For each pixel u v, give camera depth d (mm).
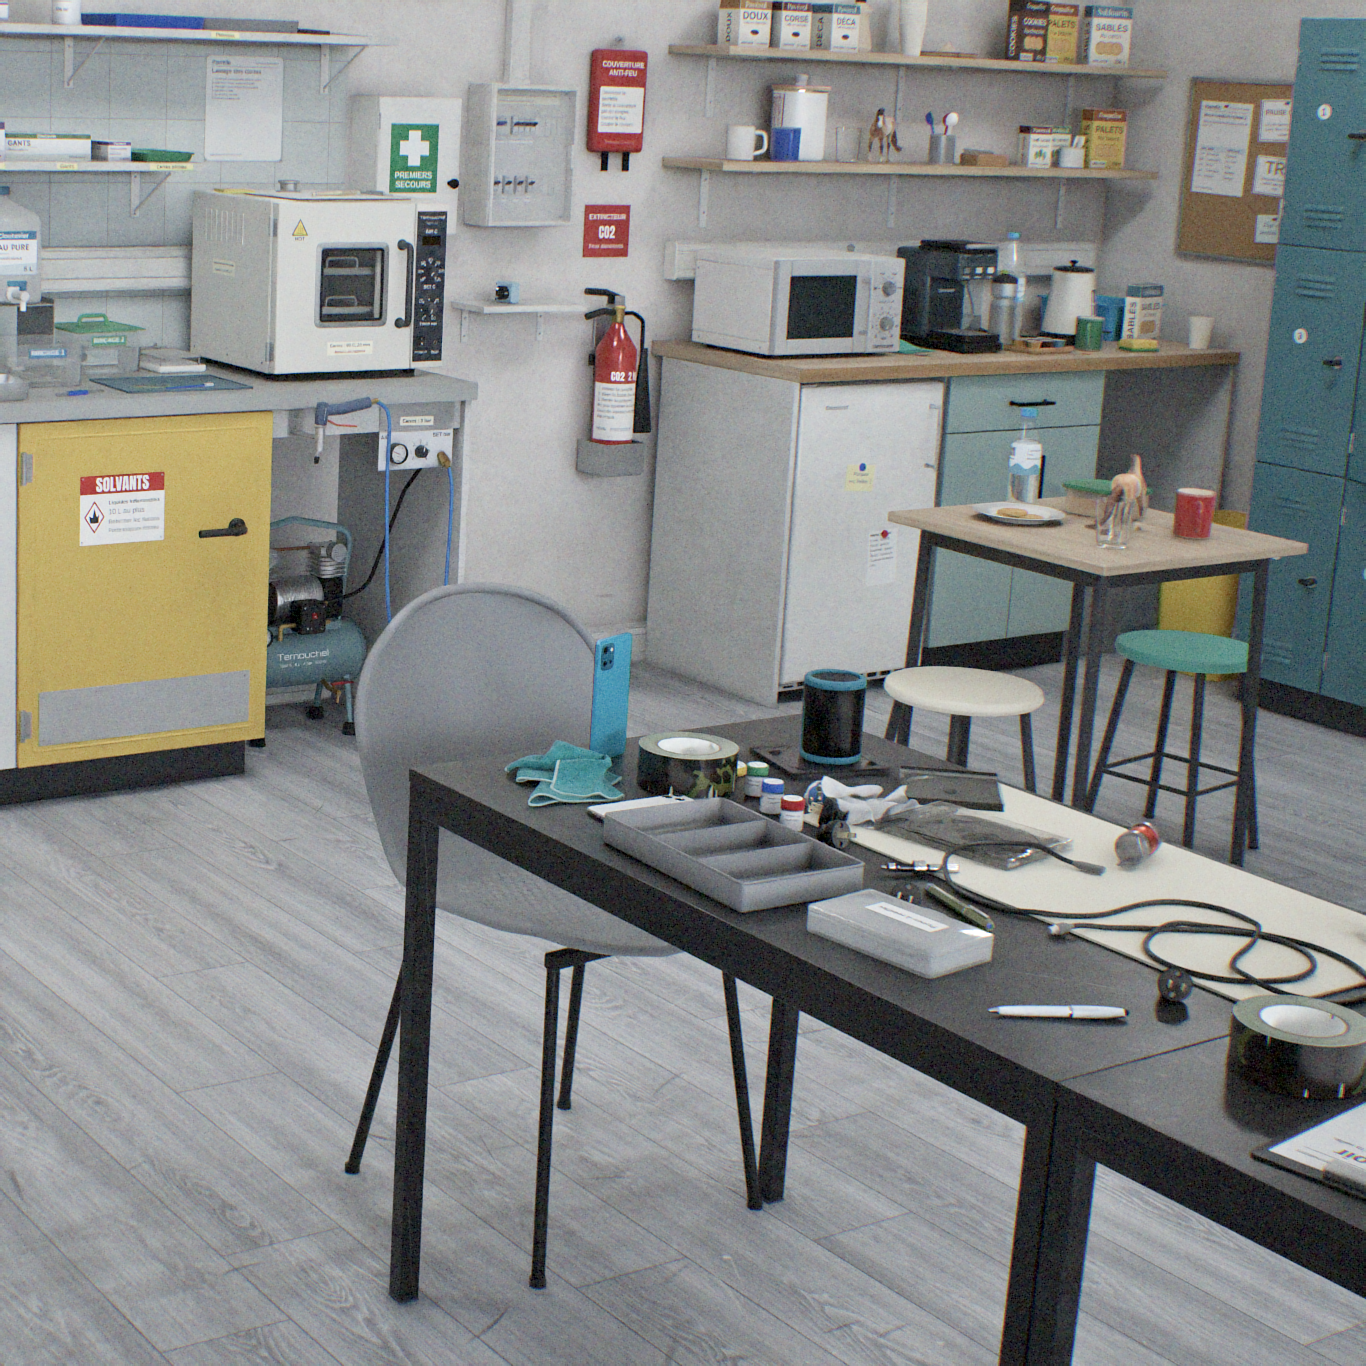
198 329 5773
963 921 2579
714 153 6638
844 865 2681
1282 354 6327
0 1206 3460
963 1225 3494
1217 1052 2241
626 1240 3422
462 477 5681
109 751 5338
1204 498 4841
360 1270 3311
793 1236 3448
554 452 6571
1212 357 6942
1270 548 4806
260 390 5361
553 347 6496
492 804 2940
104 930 4581
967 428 6518
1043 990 2386
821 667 6428
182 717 5414
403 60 6075
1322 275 6196
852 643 6468
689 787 2986
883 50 6872
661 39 6467
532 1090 3923
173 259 5809
